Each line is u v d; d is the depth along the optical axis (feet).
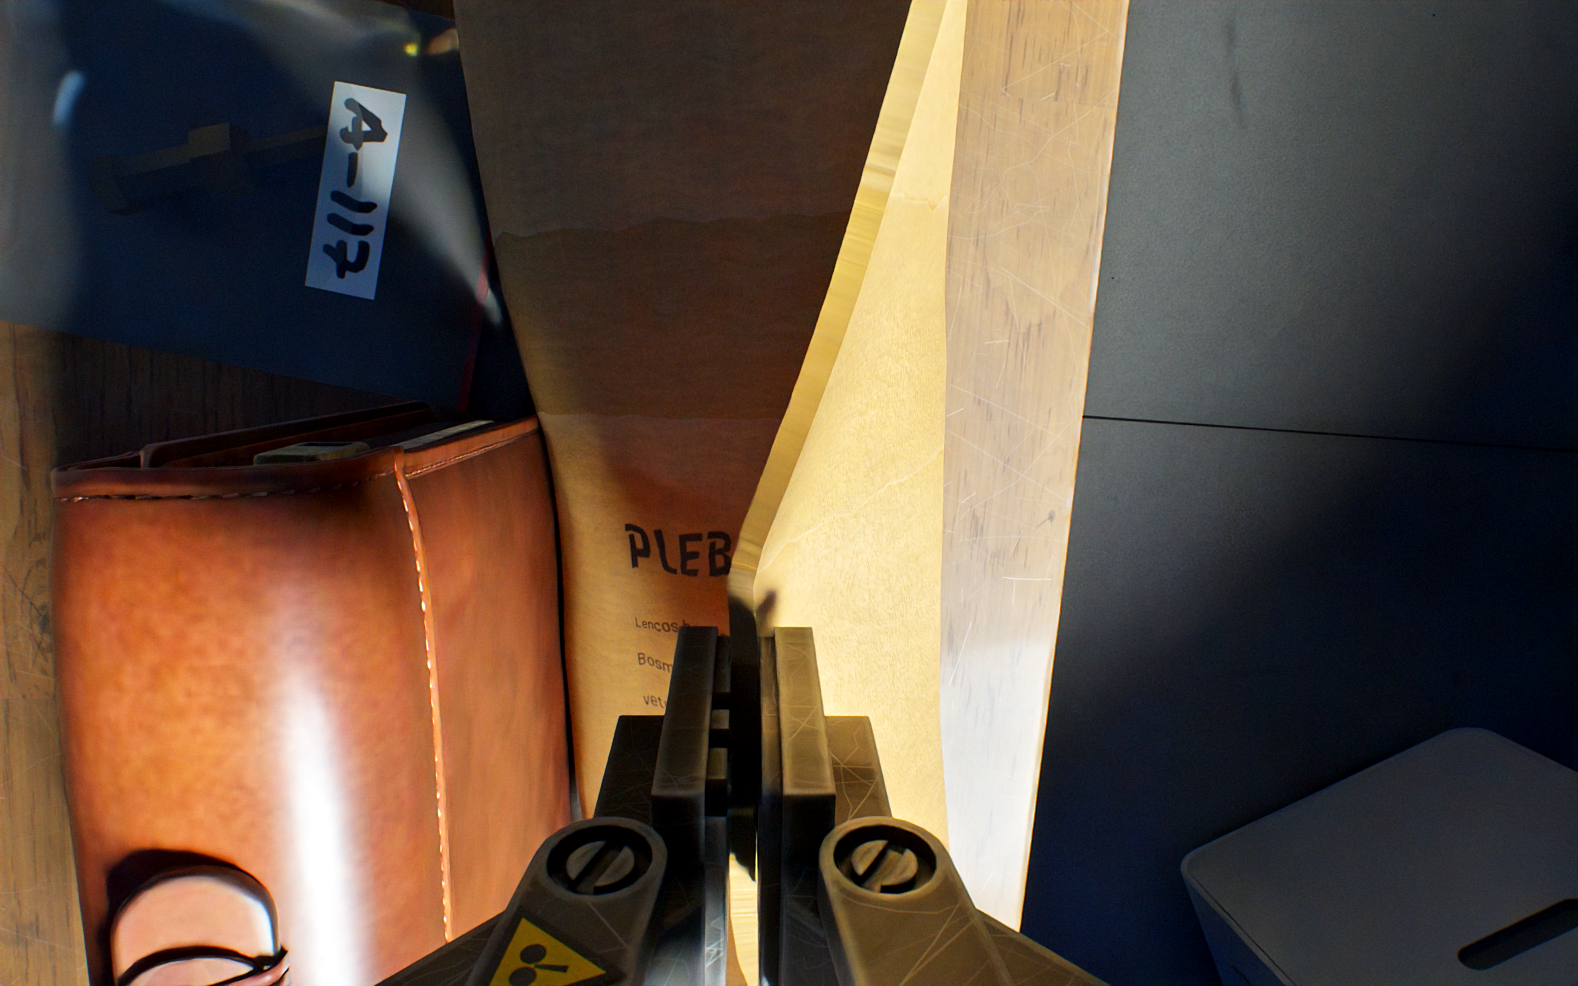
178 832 0.383
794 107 0.664
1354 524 4.442
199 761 0.379
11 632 0.975
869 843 0.282
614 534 0.795
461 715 0.534
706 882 0.303
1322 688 4.567
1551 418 4.466
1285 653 4.513
